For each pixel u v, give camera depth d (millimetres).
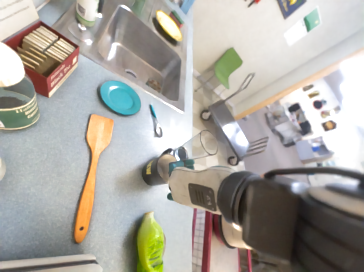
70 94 348
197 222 948
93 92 389
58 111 320
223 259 549
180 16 991
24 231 232
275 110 5802
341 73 5368
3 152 245
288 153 6358
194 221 936
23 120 242
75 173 302
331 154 7129
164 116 544
